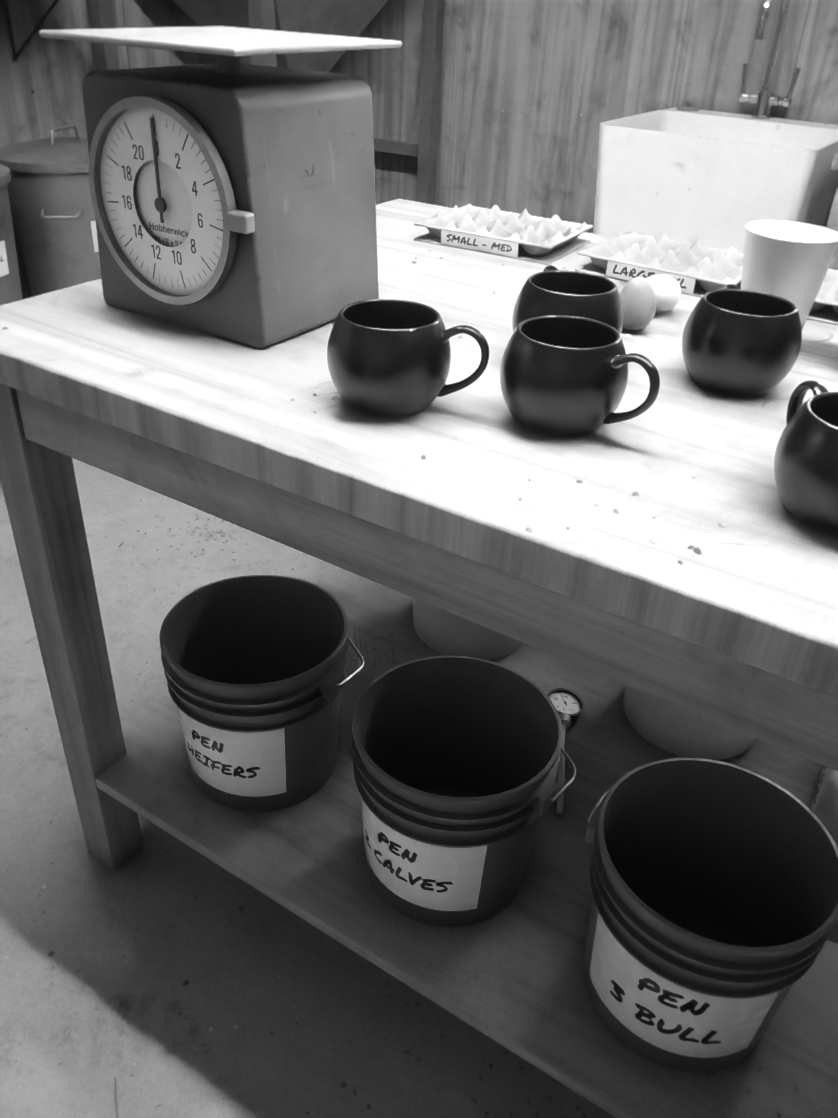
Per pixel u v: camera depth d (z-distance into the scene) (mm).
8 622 1888
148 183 897
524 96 3042
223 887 1366
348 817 1233
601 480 704
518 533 634
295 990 1232
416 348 742
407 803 982
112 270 983
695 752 1343
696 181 2299
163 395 809
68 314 985
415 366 745
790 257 900
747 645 572
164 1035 1172
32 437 985
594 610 669
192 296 913
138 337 932
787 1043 990
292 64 2778
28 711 1668
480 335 756
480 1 2984
